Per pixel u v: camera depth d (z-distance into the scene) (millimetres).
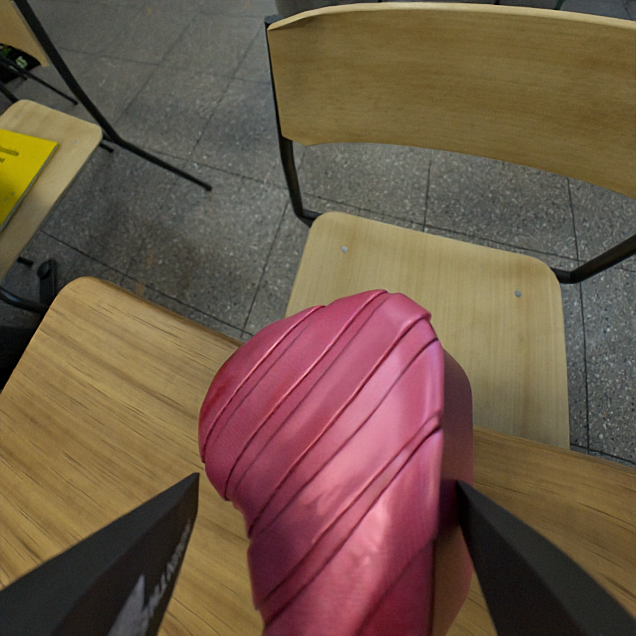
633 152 241
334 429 62
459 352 362
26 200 609
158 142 1206
